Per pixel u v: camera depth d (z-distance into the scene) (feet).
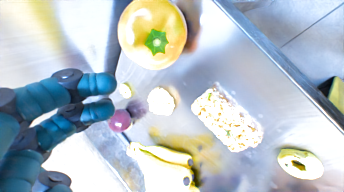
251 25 0.502
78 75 0.211
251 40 0.450
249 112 0.562
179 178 0.784
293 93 0.443
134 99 1.097
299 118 0.464
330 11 2.054
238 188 0.810
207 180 0.973
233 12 0.480
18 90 0.170
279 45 2.581
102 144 1.668
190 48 0.596
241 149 0.627
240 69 0.509
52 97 0.188
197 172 1.007
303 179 0.548
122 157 1.696
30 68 0.661
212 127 0.660
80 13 0.615
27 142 0.181
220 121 0.631
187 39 0.586
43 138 0.195
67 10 0.570
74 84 0.203
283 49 2.571
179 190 0.910
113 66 1.143
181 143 0.966
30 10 0.488
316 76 2.460
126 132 1.543
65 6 0.553
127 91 1.040
